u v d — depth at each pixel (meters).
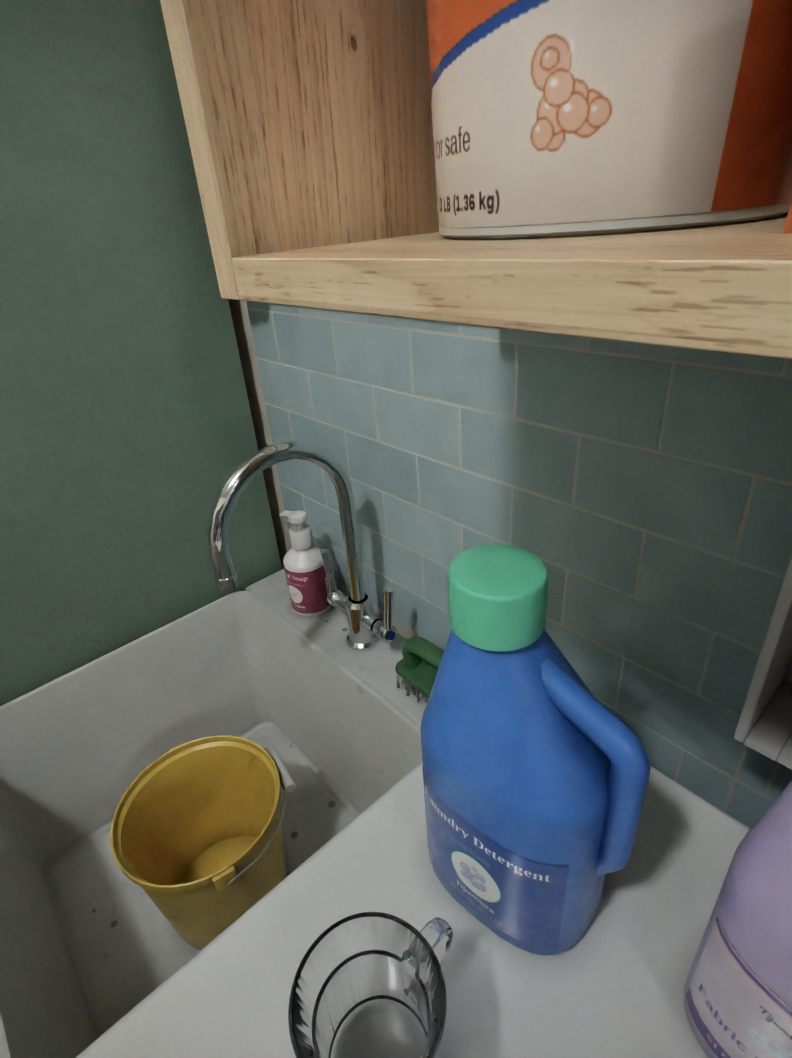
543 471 0.590
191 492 0.956
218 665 1.055
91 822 0.969
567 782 0.325
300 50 0.254
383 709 0.787
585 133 0.193
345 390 0.798
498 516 0.665
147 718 0.986
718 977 0.317
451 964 0.399
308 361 0.840
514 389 0.579
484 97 0.208
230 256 0.263
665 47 0.177
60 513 0.828
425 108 0.307
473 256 0.168
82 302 0.762
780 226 0.183
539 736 0.326
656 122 0.187
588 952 0.400
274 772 0.818
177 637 0.983
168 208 0.795
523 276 0.154
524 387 0.568
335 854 0.474
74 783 0.929
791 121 0.196
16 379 0.740
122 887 0.894
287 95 0.257
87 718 0.914
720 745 0.555
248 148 0.253
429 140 0.315
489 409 0.613
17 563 0.811
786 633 0.398
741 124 0.189
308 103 0.264
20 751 0.858
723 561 0.483
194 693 1.036
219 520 0.645
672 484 0.491
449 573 0.332
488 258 0.161
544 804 0.325
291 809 0.990
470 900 0.414
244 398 0.966
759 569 0.463
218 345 0.906
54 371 0.766
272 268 0.241
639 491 0.517
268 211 0.268
